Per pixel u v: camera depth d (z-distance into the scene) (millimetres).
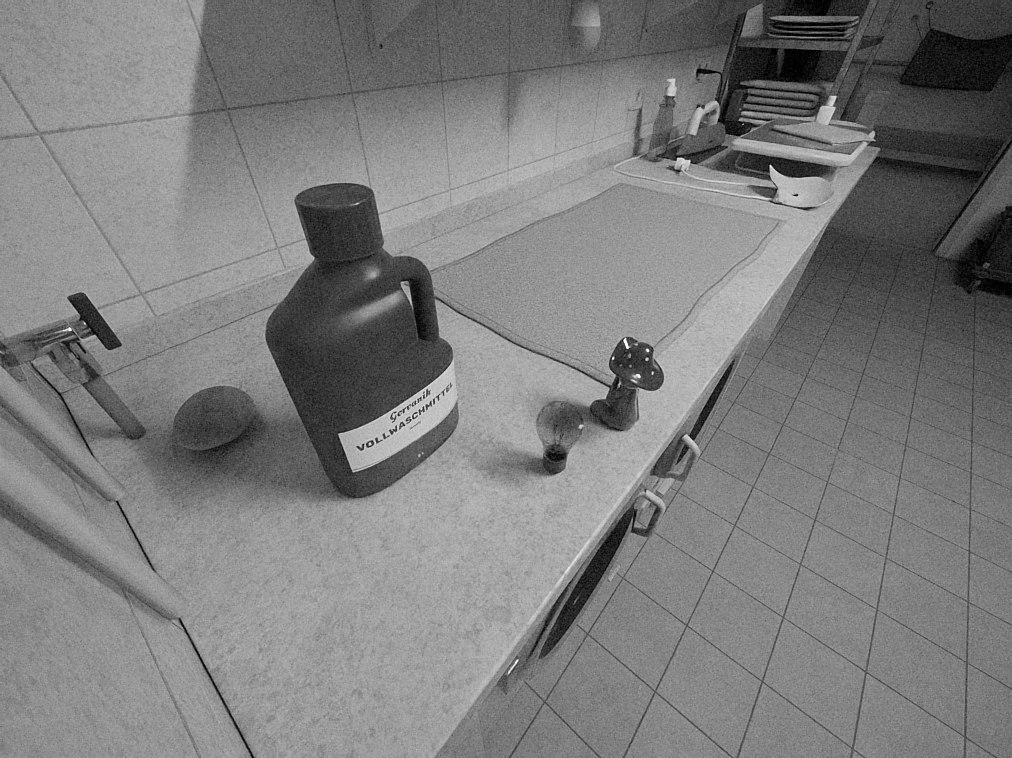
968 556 1333
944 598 1238
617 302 735
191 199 589
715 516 1435
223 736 273
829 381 1959
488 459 482
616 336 658
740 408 1824
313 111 658
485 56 855
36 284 509
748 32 1841
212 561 392
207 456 484
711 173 1328
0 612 162
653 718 1026
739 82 2019
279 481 459
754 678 1088
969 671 1101
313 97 650
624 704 1046
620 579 1275
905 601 1231
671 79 1278
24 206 475
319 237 305
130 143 518
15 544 205
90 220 521
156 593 287
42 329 402
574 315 703
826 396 1883
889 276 2735
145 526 419
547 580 381
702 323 693
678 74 1506
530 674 738
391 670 328
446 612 360
